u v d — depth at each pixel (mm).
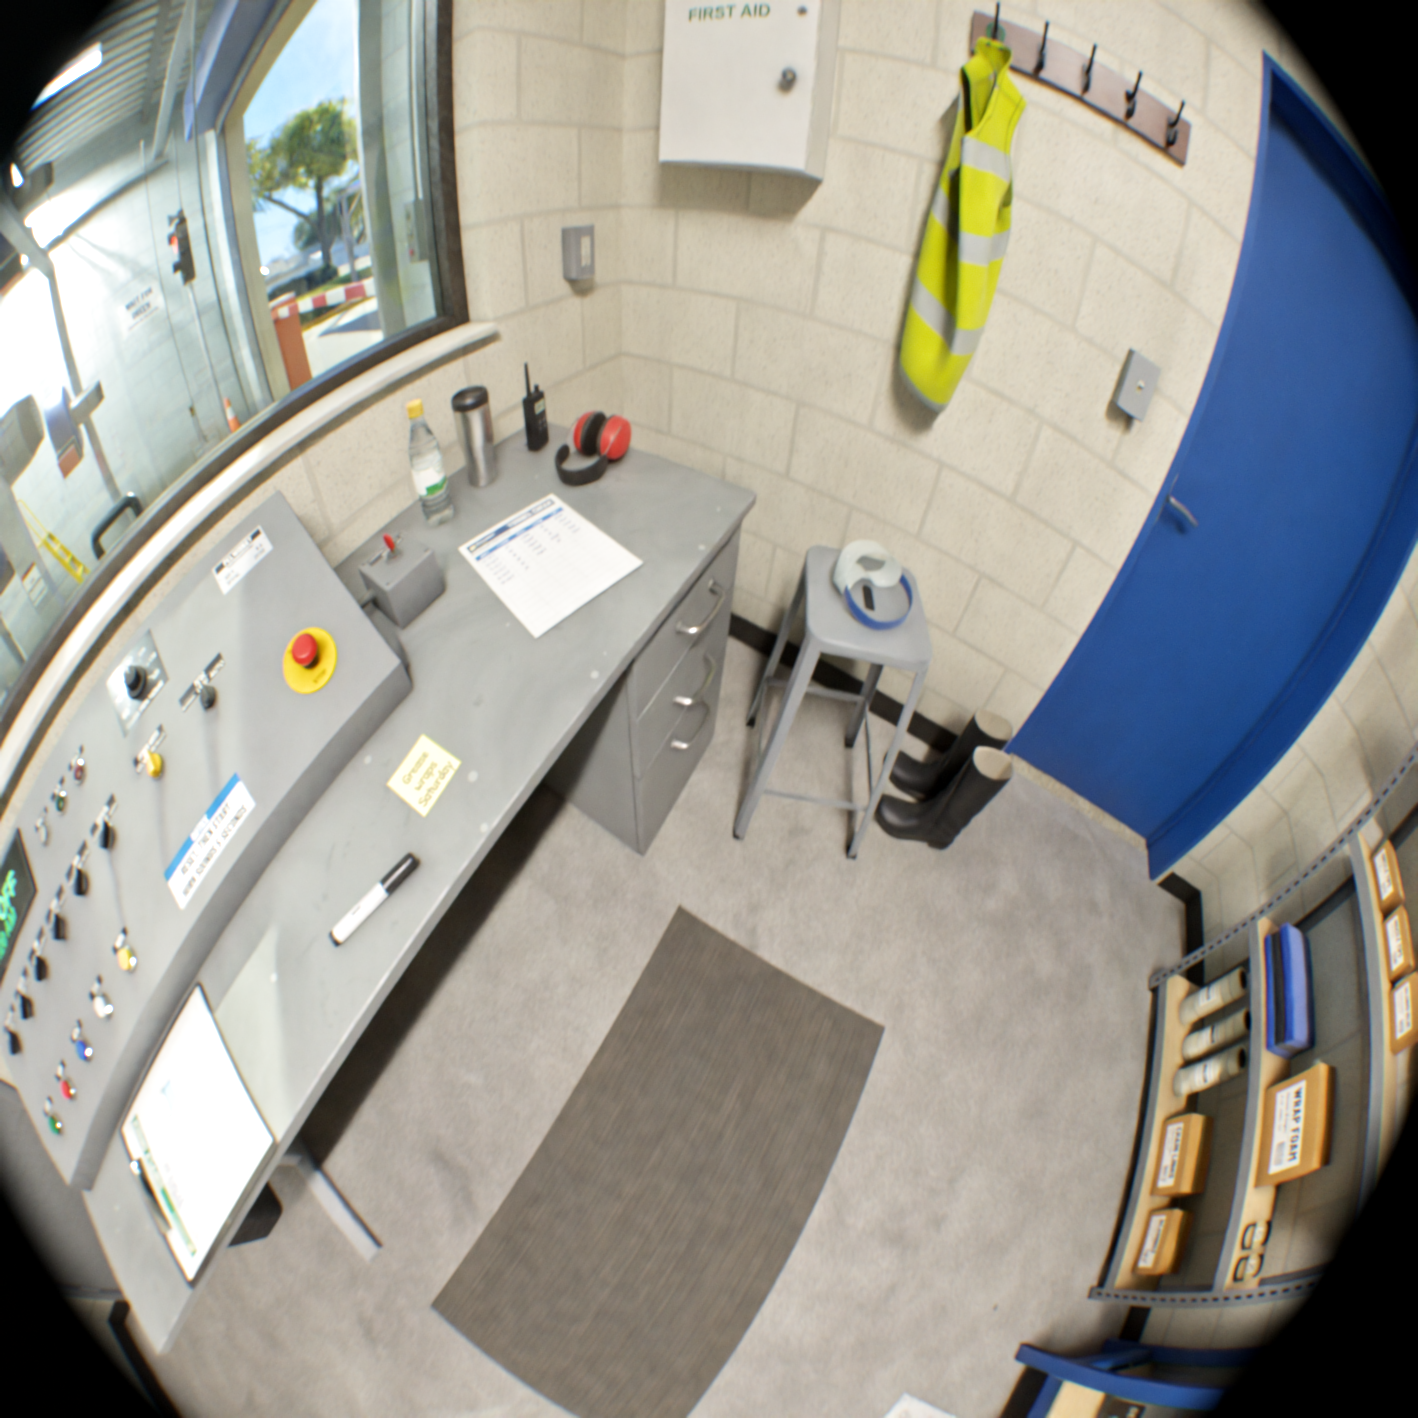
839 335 966
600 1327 542
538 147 695
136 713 329
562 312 1023
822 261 874
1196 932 946
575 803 1288
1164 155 258
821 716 1578
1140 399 581
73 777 234
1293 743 559
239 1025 298
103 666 326
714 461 1376
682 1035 993
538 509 852
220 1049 269
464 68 468
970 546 1079
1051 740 1369
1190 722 954
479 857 486
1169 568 828
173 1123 182
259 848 400
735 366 1158
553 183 786
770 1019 1021
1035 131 427
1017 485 916
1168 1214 342
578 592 718
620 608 704
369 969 380
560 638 663
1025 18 258
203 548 475
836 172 721
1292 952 360
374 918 413
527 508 853
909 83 506
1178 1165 418
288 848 437
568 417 1223
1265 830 713
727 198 875
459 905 1135
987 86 383
